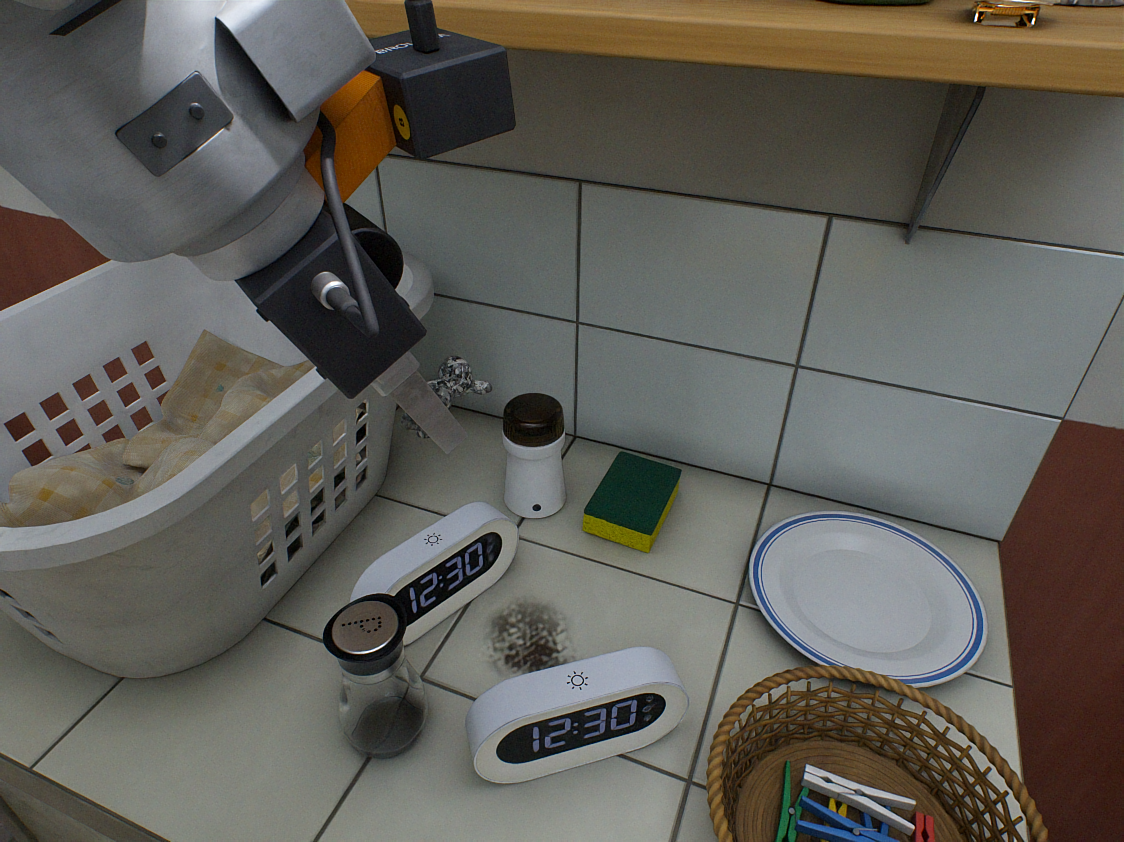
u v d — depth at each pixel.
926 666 0.595
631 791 0.528
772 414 0.746
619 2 0.424
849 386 0.698
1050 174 0.551
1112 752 0.821
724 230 0.662
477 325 0.829
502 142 0.705
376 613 0.508
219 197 0.237
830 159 0.603
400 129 0.288
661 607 0.662
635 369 0.780
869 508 0.765
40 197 0.238
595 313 0.761
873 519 0.729
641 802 0.522
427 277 0.706
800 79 0.580
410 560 0.598
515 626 0.645
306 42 0.231
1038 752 0.863
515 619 0.651
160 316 0.771
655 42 0.391
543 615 0.655
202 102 0.222
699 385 0.761
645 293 0.727
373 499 0.777
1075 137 0.533
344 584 0.683
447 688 0.598
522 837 0.503
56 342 0.678
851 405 0.708
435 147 0.288
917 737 0.527
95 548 0.433
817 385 0.710
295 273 0.270
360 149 0.292
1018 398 0.644
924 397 0.676
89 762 0.545
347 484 0.705
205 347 0.812
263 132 0.238
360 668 0.488
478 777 0.536
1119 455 0.643
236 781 0.533
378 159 0.298
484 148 0.715
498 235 0.755
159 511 0.448
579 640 0.633
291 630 0.644
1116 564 0.699
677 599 0.670
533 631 0.641
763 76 0.589
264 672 0.607
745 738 0.561
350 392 0.309
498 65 0.287
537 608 0.661
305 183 0.280
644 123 0.644
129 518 0.438
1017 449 0.669
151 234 0.239
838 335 0.675
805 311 0.674
